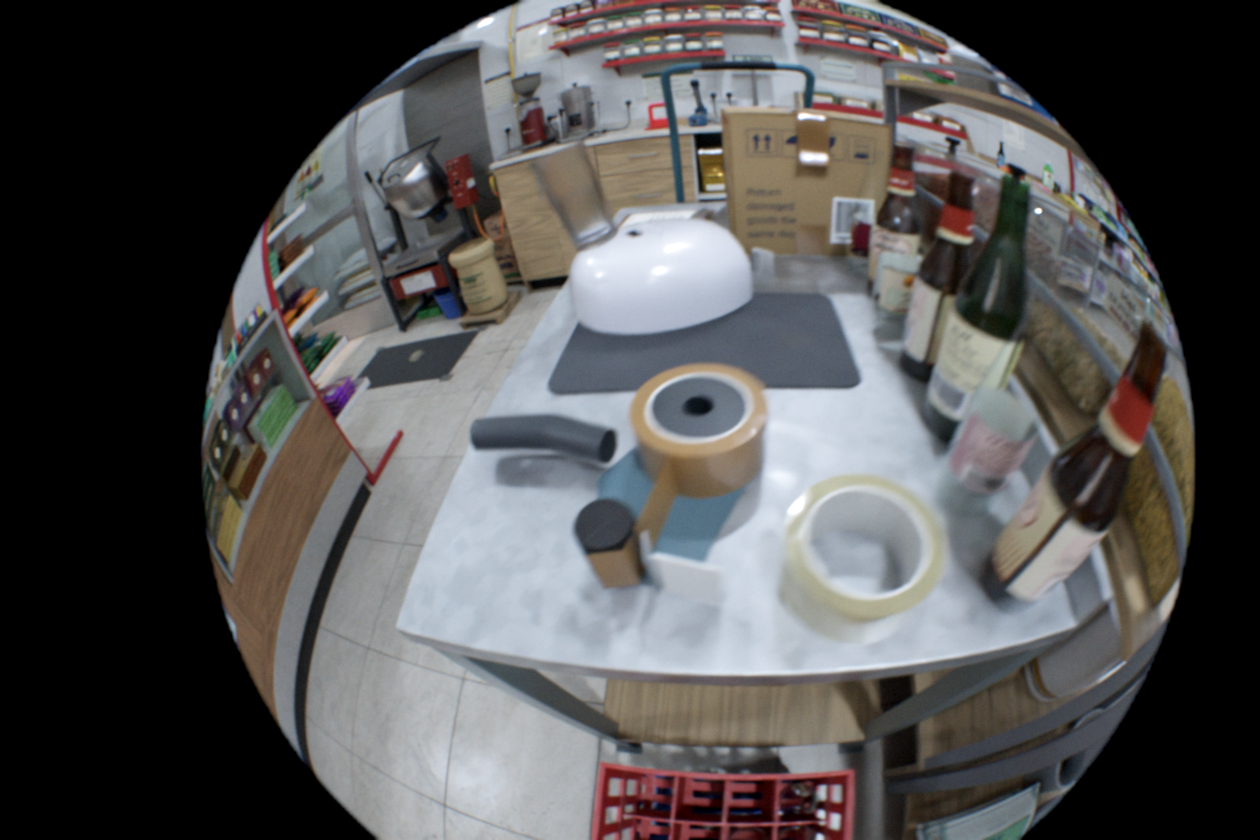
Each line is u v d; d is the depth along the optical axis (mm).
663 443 315
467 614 284
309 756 606
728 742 698
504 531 334
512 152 1736
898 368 441
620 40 1573
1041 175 1791
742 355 464
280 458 902
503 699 928
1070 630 230
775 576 295
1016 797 427
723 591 290
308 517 1036
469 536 332
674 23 1376
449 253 2062
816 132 494
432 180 1796
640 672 257
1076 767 395
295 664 802
